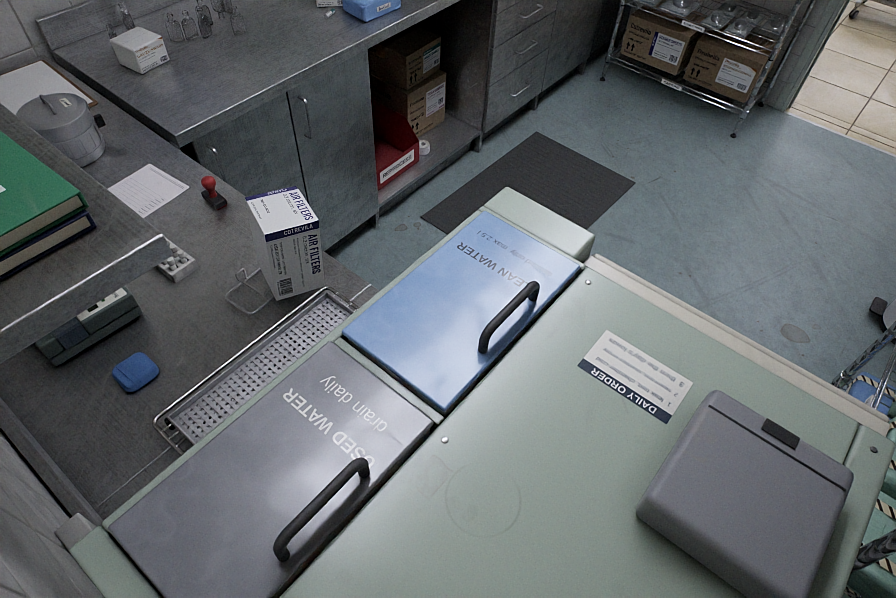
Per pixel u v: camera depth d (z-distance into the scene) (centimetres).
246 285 119.8
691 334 63.2
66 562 61.0
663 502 47.3
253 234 115.0
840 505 47.8
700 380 59.6
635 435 55.5
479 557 48.1
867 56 376.8
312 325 112.7
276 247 106.7
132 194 139.0
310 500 49.7
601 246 260.5
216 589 45.1
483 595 46.3
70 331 106.0
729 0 303.3
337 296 122.2
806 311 241.5
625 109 328.7
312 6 201.3
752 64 293.9
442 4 210.1
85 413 103.5
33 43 174.6
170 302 119.5
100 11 182.2
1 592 38.4
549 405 57.2
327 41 187.0
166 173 144.2
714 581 47.6
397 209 270.6
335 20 195.8
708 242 264.7
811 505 47.6
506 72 275.5
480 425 55.5
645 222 271.4
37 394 105.5
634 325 63.7
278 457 52.0
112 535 47.6
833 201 285.8
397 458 52.4
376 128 278.0
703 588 47.3
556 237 71.7
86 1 178.9
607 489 52.1
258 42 185.0
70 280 42.9
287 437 53.2
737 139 314.8
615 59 362.5
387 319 61.9
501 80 275.8
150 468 97.7
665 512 47.1
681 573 47.9
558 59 310.7
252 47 183.0
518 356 60.6
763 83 331.6
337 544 48.3
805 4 296.9
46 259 44.1
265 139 182.1
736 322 236.5
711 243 264.3
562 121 319.2
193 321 116.8
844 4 290.9
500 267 67.2
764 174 296.9
